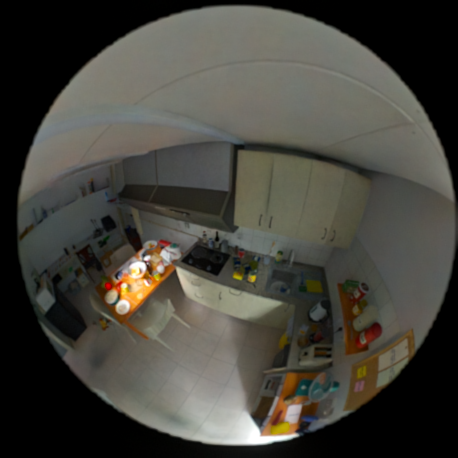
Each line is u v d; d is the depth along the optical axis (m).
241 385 0.794
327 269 1.373
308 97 0.162
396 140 0.111
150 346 1.078
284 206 1.074
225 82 0.154
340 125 0.237
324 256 1.440
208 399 0.559
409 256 0.258
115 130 0.277
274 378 0.851
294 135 0.533
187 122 0.365
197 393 0.620
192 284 1.548
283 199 1.053
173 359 1.011
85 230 1.708
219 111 0.322
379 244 0.567
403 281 0.256
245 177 1.082
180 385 0.677
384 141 0.164
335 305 0.905
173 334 1.361
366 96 0.065
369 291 0.531
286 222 1.126
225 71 0.117
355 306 0.527
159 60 0.057
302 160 0.868
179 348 1.186
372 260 0.611
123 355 0.749
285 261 1.652
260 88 0.171
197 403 0.470
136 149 0.920
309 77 0.096
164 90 0.150
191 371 0.913
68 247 1.228
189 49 0.052
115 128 0.259
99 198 1.982
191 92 0.184
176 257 1.799
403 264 0.294
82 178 1.401
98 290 0.981
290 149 1.093
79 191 1.406
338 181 0.822
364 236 0.780
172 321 1.548
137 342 1.051
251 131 0.595
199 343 1.317
